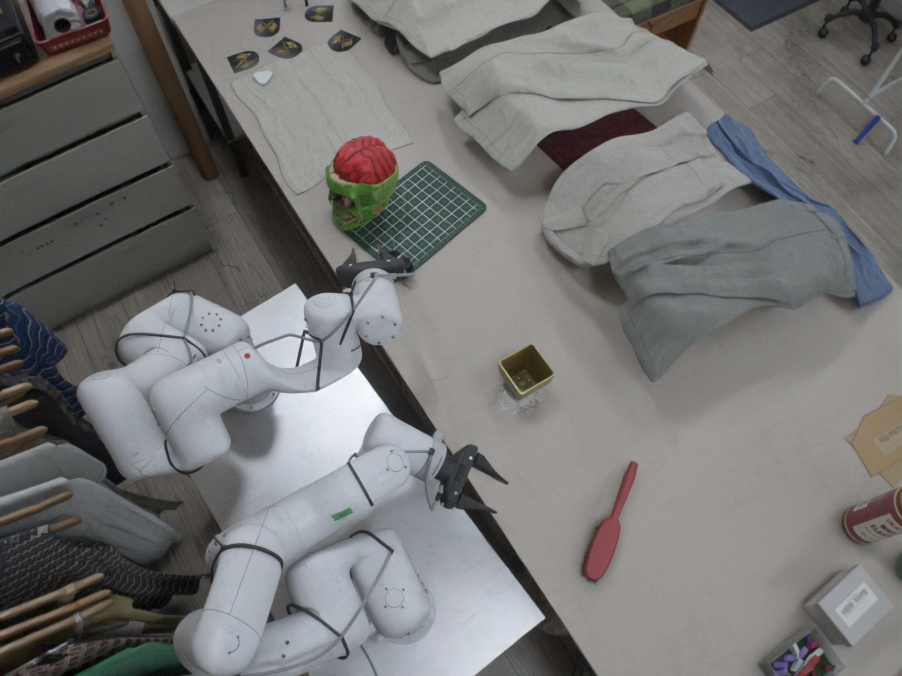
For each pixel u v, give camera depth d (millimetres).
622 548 1280
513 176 1674
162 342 1125
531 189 1656
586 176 1500
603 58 1627
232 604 814
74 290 2265
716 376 1440
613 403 1411
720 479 1340
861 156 2813
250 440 1437
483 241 1587
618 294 1528
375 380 2326
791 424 1393
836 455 1363
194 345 1149
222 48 1873
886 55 3113
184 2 2010
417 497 1388
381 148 1447
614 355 1460
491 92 1555
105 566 1360
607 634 1210
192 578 1730
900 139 2865
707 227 1369
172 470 967
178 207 2239
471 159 1696
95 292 2332
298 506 974
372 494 993
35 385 1449
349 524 1362
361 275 1120
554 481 1337
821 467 1351
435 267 1554
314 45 1878
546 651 1949
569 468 1349
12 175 1891
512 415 1398
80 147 1839
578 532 1293
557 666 1931
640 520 1304
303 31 1905
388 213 1616
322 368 1082
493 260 1564
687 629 1214
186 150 2748
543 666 1931
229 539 857
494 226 1606
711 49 3087
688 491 1329
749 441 1376
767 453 1365
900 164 2799
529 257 1568
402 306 1508
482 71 1576
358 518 1367
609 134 1735
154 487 2151
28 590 1230
